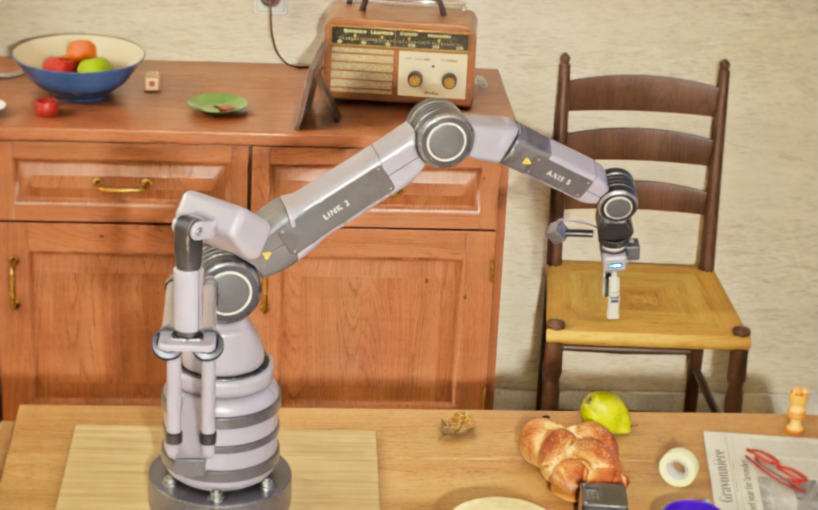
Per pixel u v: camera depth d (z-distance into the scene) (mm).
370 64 4323
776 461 3208
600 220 3012
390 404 4436
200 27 4589
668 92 4666
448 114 2850
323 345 4373
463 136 2863
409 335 4377
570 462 3075
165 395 2941
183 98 4348
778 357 4986
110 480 3069
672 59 4688
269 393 2935
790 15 4667
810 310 4944
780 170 4806
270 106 4326
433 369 4410
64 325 4317
